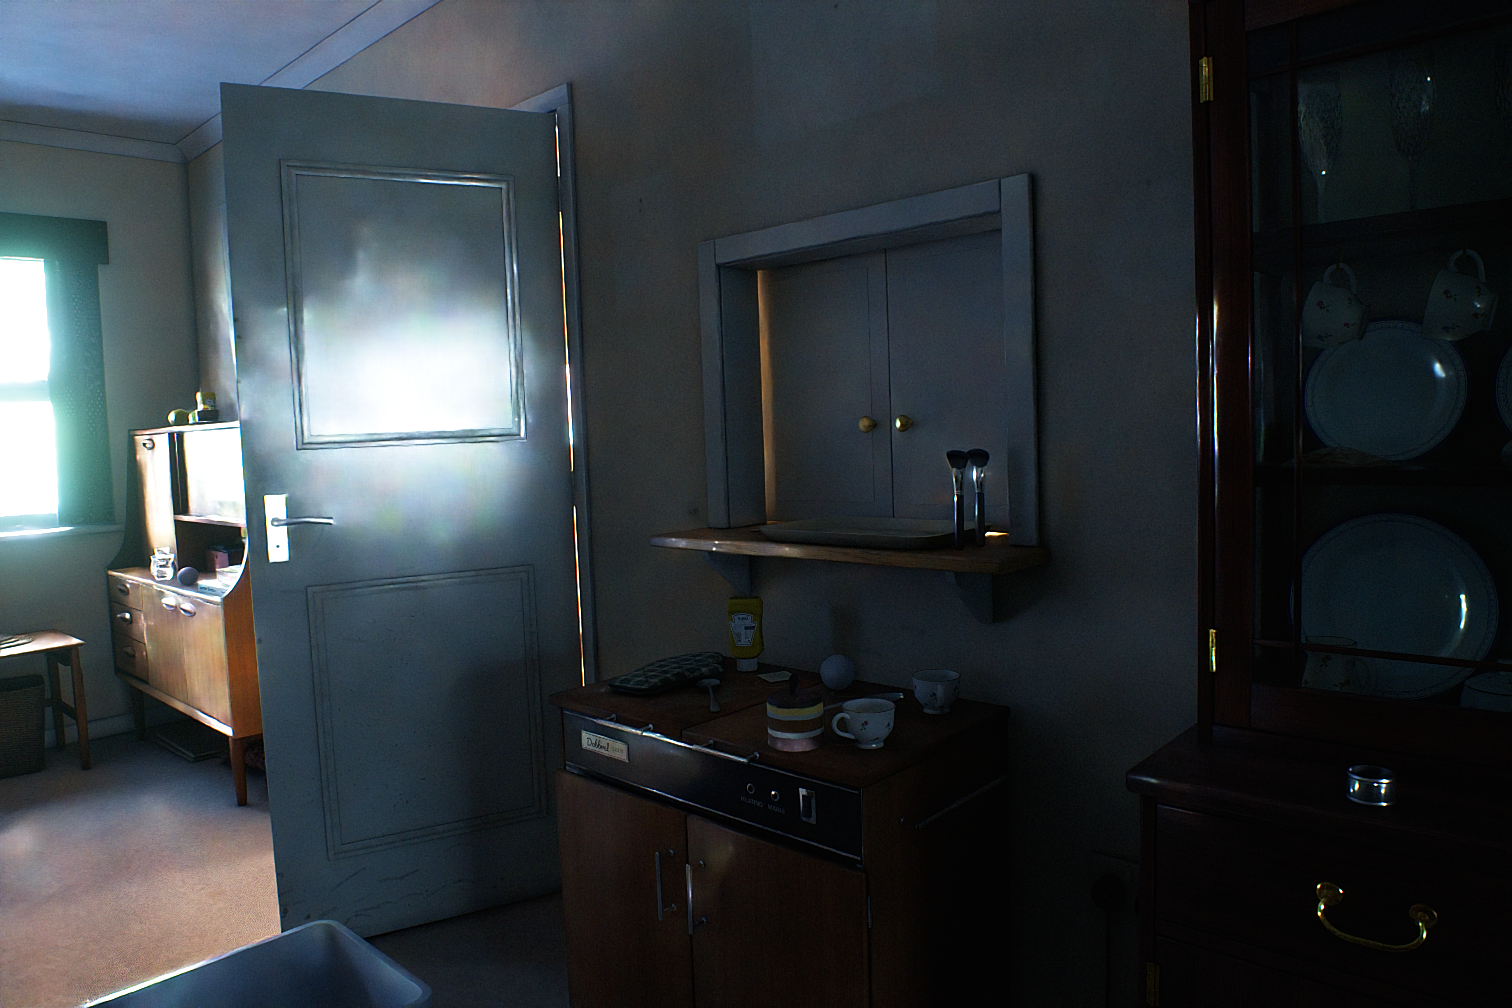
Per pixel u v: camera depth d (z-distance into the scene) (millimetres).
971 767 1605
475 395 2434
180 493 3800
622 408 2407
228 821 3152
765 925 1534
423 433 2377
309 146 2232
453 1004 2089
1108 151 1557
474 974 2207
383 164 2308
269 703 2248
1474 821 944
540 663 2540
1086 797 1668
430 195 2361
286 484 2245
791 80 1977
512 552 2494
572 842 1867
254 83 3555
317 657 2287
